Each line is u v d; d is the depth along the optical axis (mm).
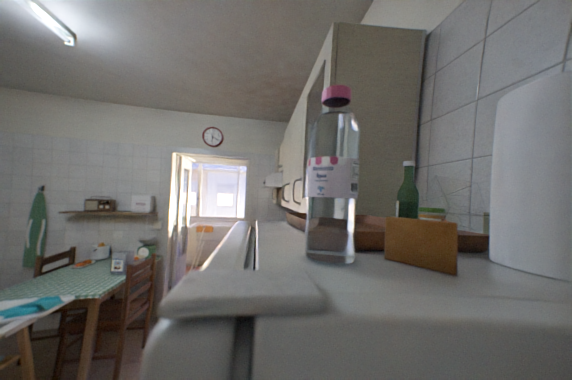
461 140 681
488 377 167
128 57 1919
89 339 1910
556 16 523
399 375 160
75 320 2085
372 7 1284
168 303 142
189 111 2985
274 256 297
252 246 424
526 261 302
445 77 756
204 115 3058
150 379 142
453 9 759
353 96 809
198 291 155
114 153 2923
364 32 814
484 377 167
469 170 652
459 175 680
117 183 2925
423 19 883
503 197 326
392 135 827
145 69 2068
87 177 2888
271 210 3165
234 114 2991
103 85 2459
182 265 3490
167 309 141
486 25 653
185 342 144
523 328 172
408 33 834
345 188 265
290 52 1693
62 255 2596
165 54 1826
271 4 1312
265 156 3158
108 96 2724
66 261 2861
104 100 2854
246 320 176
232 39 1597
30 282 2138
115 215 2921
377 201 819
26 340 1575
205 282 170
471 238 384
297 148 1377
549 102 295
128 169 2941
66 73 2299
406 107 834
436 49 805
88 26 1634
